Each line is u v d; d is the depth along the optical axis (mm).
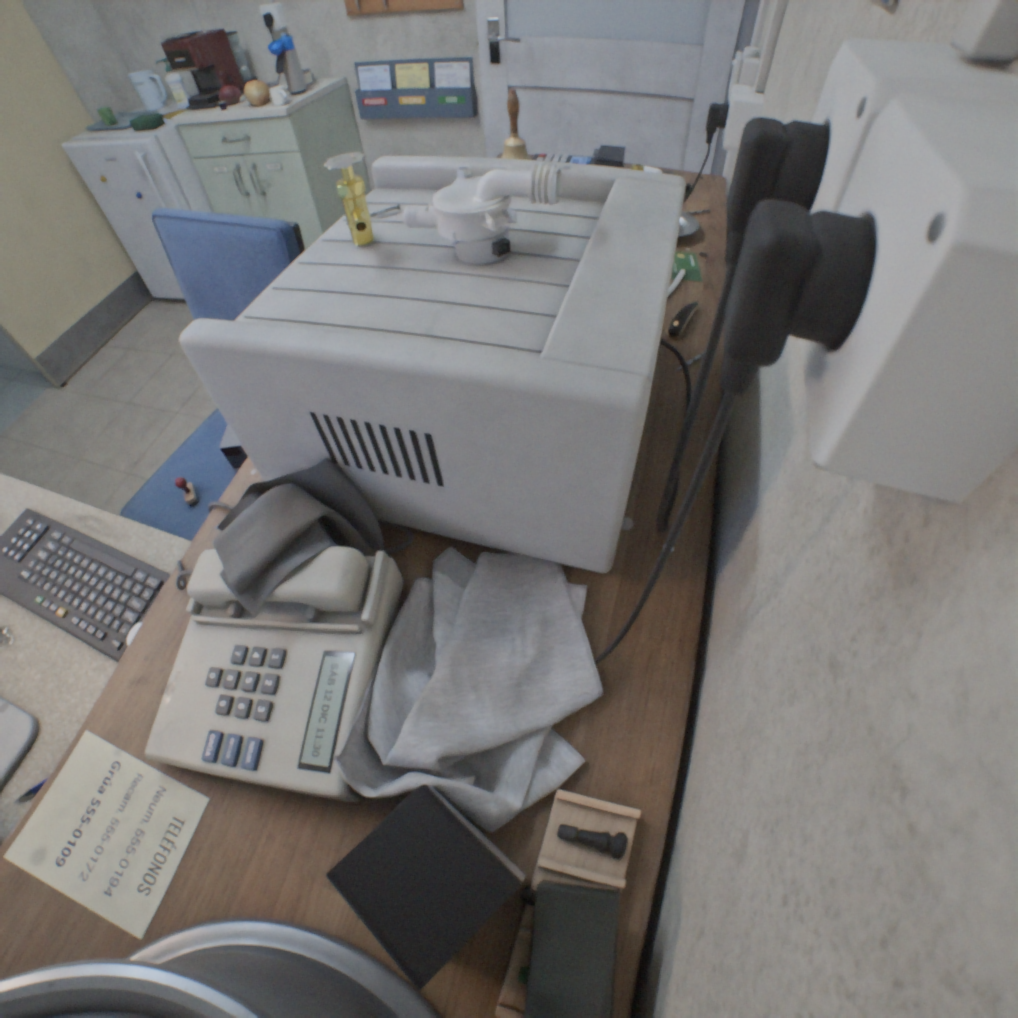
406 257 448
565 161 934
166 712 372
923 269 90
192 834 339
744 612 339
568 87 1655
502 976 289
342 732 343
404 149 2128
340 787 321
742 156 176
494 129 1853
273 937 293
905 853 113
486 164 506
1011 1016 77
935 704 119
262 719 353
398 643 403
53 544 693
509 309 390
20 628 632
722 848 246
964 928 90
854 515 200
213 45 1673
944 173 86
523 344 366
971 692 107
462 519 442
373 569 405
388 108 1943
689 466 527
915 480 127
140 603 632
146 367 2170
